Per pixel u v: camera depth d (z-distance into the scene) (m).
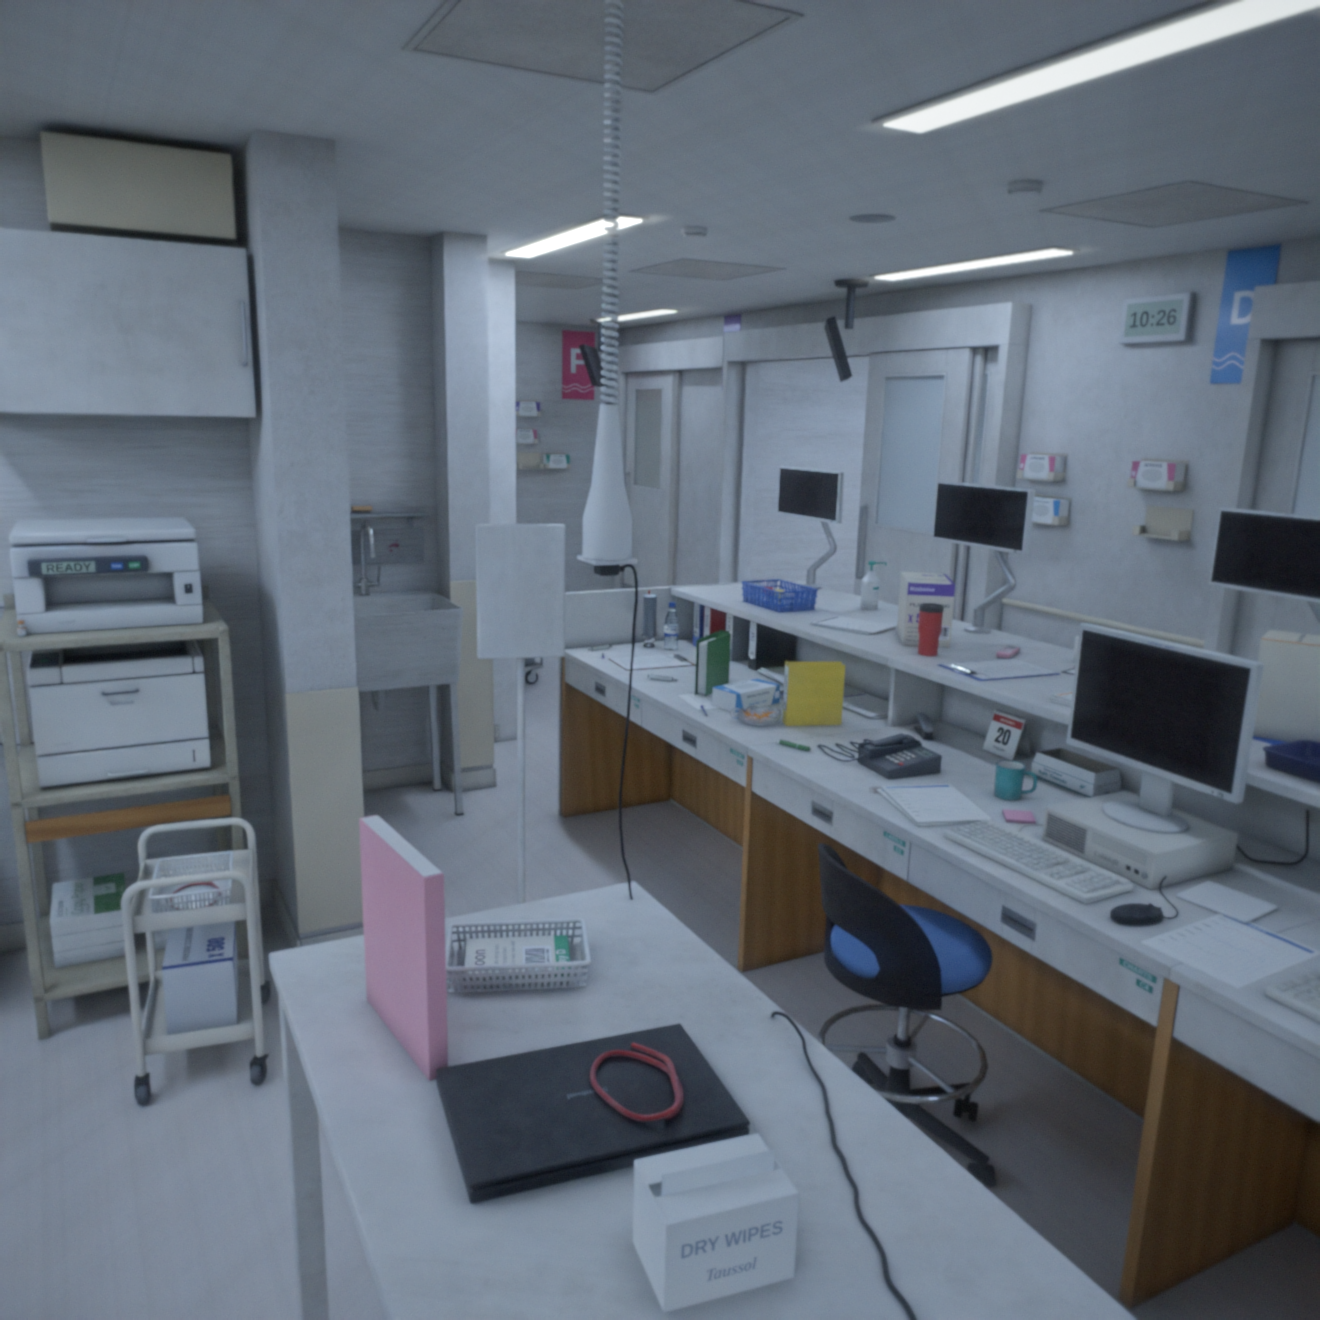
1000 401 5.688
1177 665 2.510
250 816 3.947
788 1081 1.558
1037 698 3.156
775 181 3.544
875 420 6.620
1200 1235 2.356
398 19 2.146
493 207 4.119
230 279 3.216
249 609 3.793
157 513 3.592
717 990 1.800
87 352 3.085
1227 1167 2.349
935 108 2.614
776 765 3.320
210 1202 2.532
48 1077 2.984
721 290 6.687
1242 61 2.274
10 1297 2.251
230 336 3.248
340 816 3.555
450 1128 1.419
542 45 2.269
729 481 8.277
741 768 3.531
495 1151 1.354
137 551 3.091
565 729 4.885
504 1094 1.467
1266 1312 2.289
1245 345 4.619
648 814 5.046
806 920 3.718
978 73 2.394
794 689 3.673
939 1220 1.295
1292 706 2.755
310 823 3.513
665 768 5.181
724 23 2.117
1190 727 2.492
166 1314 2.218
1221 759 2.428
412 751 5.344
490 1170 1.320
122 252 3.073
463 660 5.145
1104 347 5.260
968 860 2.606
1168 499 5.017
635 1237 1.238
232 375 3.273
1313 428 4.372
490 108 2.765
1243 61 2.274
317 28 2.208
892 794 3.017
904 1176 1.368
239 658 3.812
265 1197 2.552
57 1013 3.295
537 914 2.056
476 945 1.878
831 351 6.398
